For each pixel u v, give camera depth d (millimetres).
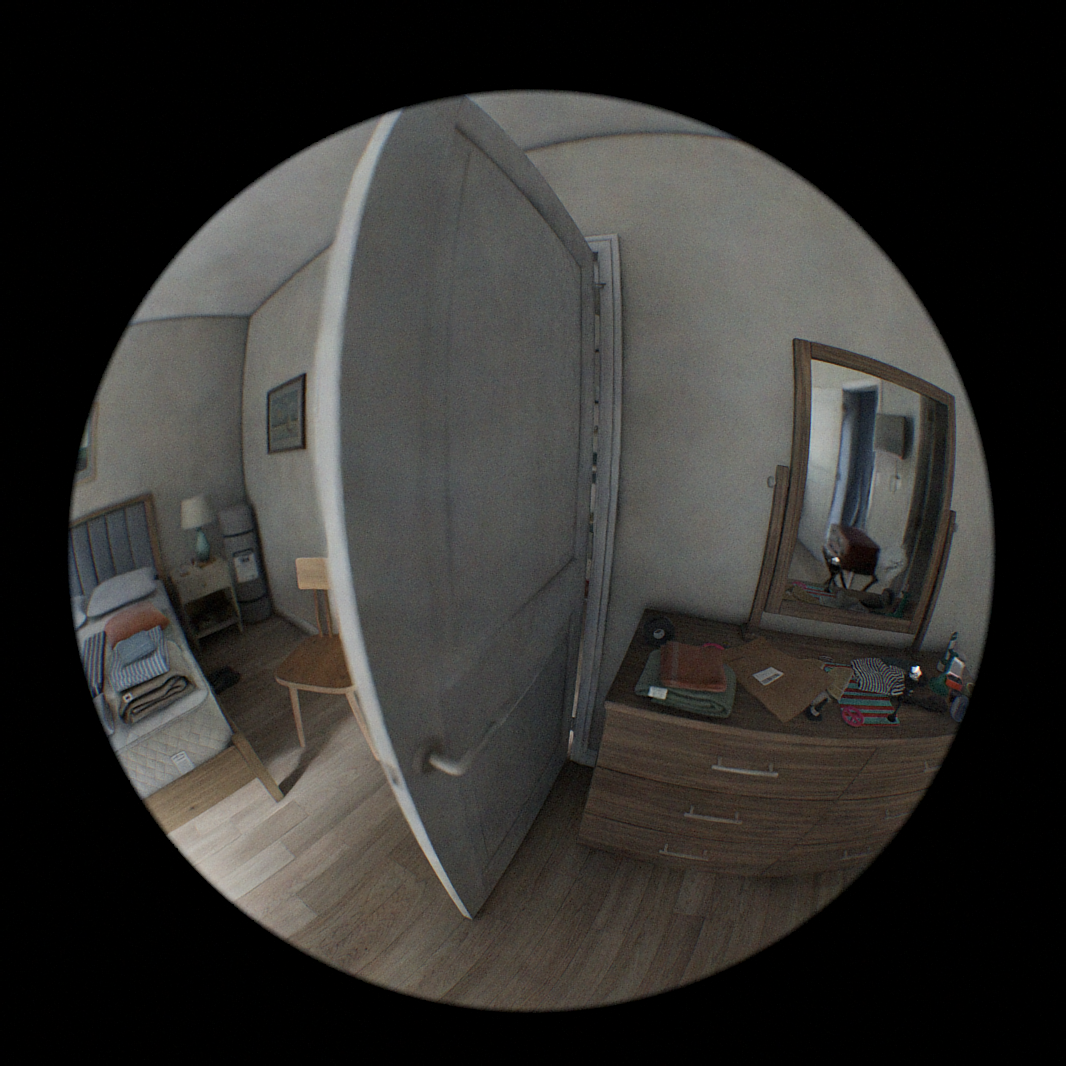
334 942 433
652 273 807
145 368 1154
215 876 433
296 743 1336
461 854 567
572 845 1004
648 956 485
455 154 252
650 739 673
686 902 680
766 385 773
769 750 550
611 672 1244
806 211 448
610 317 904
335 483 273
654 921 631
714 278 729
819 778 497
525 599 739
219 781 730
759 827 593
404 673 387
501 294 450
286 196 679
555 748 1244
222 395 1962
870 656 692
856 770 445
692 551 1008
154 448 1482
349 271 214
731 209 592
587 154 684
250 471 2271
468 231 338
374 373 282
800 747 514
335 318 230
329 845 856
